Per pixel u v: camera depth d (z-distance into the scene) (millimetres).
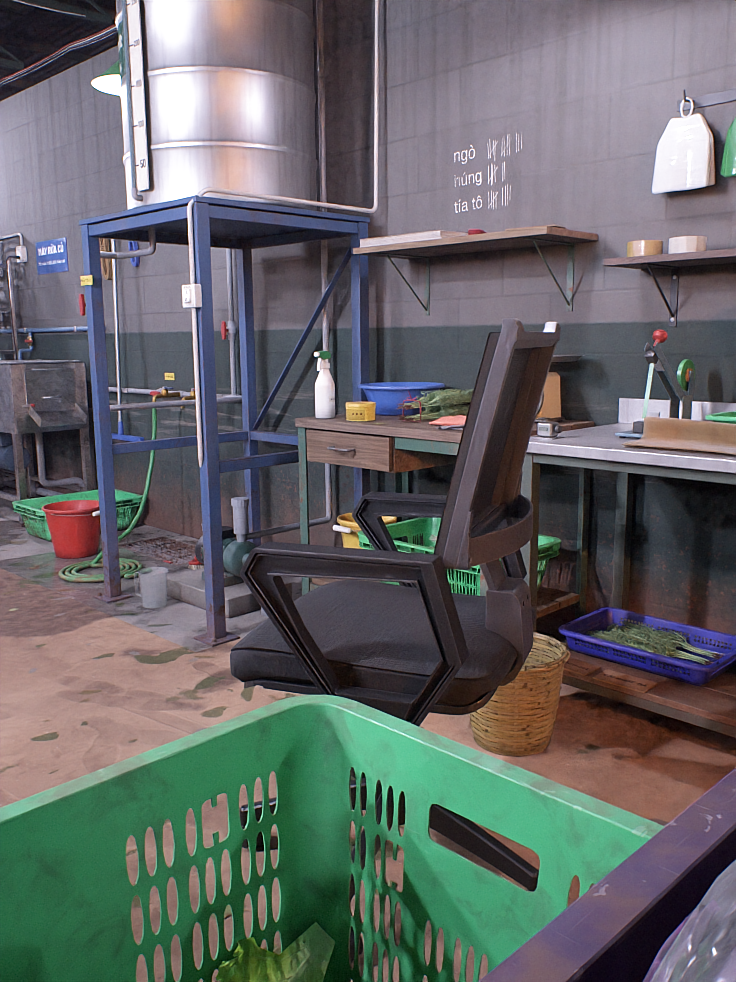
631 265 2538
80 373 5131
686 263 2487
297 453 3249
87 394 5319
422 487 3456
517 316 3034
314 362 3814
